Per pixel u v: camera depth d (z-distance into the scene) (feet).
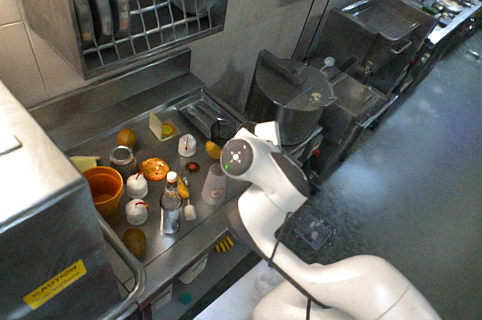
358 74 7.491
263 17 6.008
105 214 3.443
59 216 1.532
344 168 8.622
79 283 2.108
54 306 2.054
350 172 8.568
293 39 7.426
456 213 8.329
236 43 5.894
